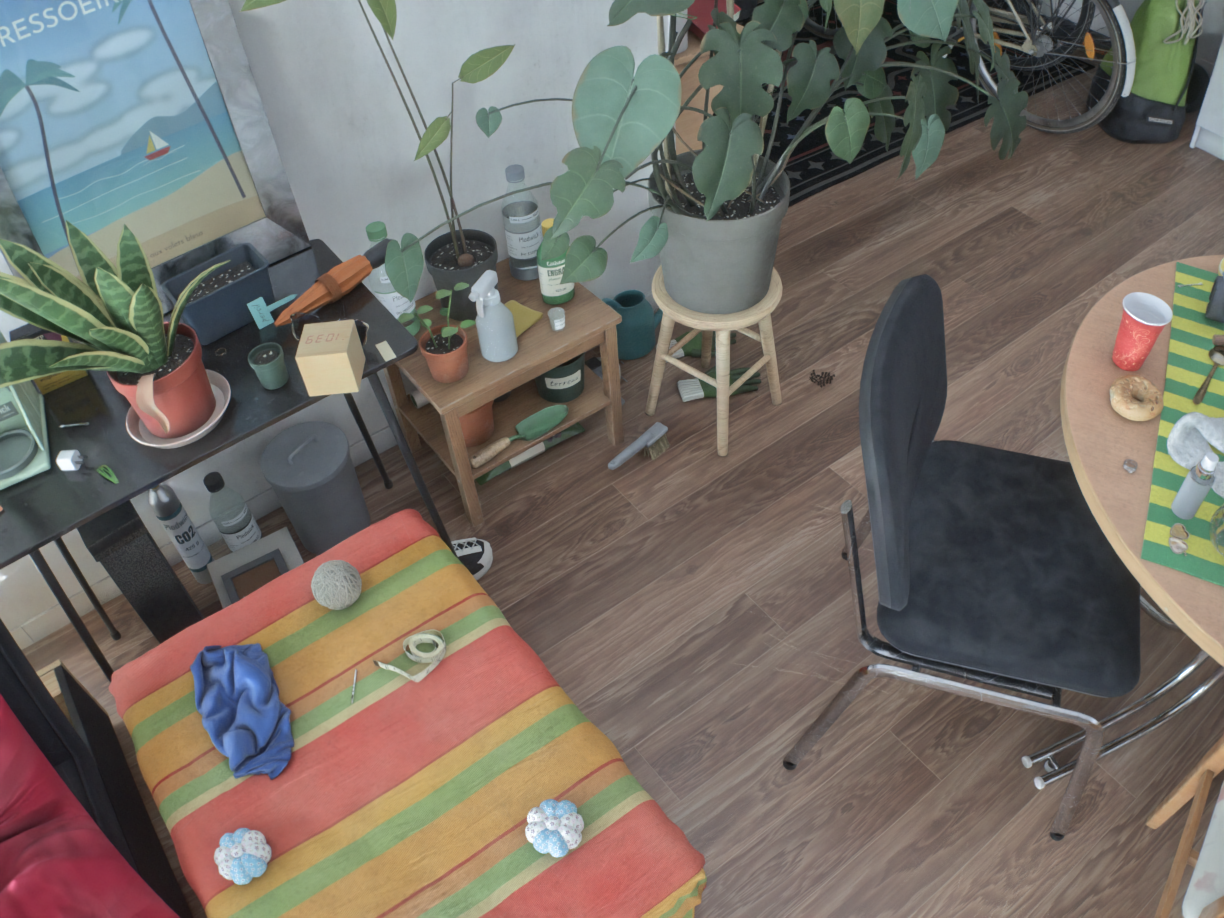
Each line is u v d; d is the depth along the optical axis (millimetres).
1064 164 3214
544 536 2197
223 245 1704
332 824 1290
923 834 1667
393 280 1523
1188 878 1551
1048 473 1624
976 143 3324
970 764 1753
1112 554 1508
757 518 2198
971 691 1411
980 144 3319
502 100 2017
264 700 1391
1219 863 1137
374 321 1631
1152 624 1928
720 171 1572
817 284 2781
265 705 1388
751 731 1837
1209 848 1163
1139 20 3115
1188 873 1557
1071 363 1431
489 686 1426
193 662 1411
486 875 1230
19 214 1455
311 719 1401
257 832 1246
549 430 2202
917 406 1460
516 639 1491
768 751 1805
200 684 1401
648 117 1518
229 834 1239
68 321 1232
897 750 1786
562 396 2245
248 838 1231
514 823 1278
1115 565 1494
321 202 1899
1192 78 3381
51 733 1421
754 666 1935
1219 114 3119
